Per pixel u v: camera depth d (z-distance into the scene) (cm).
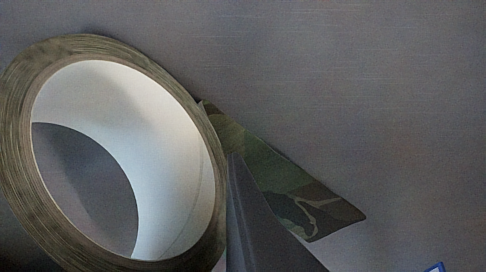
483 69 11.8
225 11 10.4
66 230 7.5
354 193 16.5
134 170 13.0
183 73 11.9
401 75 12.0
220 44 11.1
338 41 11.1
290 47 11.2
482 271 22.1
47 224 7.3
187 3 10.2
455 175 15.6
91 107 11.8
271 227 7.1
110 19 10.6
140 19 10.6
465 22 10.6
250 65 11.7
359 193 16.5
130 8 10.3
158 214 12.2
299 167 15.2
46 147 14.4
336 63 11.6
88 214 17.7
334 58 11.5
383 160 14.9
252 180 8.6
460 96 12.6
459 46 11.2
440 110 13.0
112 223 18.3
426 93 12.5
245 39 11.0
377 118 13.3
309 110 13.0
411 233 19.0
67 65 9.2
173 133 12.0
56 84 10.0
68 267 7.2
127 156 13.0
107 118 12.2
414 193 16.5
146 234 12.2
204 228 10.2
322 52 11.3
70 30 10.8
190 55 11.4
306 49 11.3
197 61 11.6
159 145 12.3
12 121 7.6
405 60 11.5
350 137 14.0
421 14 10.5
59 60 9.1
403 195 16.6
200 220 10.7
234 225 7.7
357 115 13.2
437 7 10.3
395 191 16.4
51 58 8.9
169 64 11.7
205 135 11.8
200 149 11.6
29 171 7.4
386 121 13.4
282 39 11.0
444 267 21.0
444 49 11.3
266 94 12.5
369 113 13.1
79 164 15.1
